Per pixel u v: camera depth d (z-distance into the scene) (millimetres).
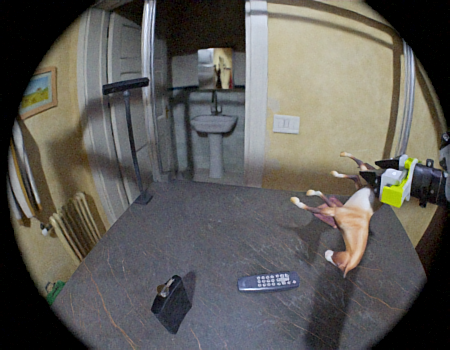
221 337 318
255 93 818
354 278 422
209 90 2546
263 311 377
